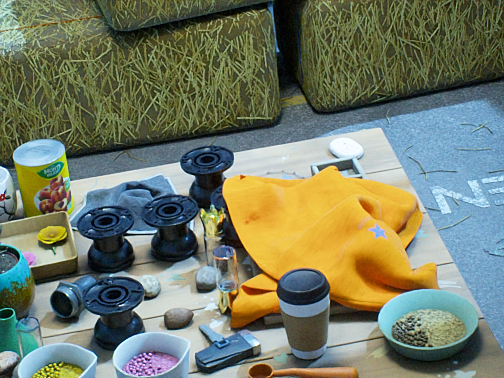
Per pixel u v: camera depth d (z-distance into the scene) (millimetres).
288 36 4189
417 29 3998
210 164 2197
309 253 1988
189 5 3817
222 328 1958
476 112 4007
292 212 2106
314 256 1984
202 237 2149
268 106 4003
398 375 1839
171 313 1965
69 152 3994
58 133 3957
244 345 1897
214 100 3972
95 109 3937
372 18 3950
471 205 3619
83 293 1945
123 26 3802
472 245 3473
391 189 2131
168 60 3897
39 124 3938
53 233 2180
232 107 3988
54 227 2187
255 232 2064
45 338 1978
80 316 2013
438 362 1852
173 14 3818
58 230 2180
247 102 3988
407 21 3981
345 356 1881
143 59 3889
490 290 3315
